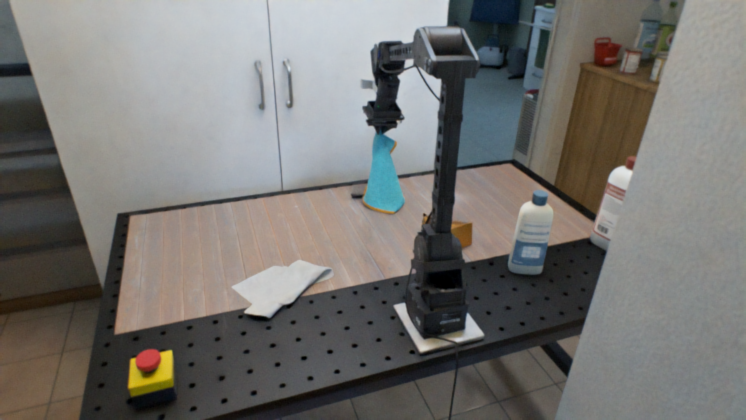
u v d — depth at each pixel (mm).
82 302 2170
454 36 860
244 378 904
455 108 842
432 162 1801
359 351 969
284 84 1480
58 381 1794
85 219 1471
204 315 1046
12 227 1945
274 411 893
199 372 914
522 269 1190
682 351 620
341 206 1472
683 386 627
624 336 710
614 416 754
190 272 1175
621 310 707
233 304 1079
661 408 666
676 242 605
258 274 1172
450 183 907
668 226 612
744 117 507
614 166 2401
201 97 1417
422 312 963
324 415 1697
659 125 603
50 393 1748
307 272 1157
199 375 908
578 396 829
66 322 2059
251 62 1417
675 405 643
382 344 987
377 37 1508
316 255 1248
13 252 1874
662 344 648
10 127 1778
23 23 1194
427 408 1732
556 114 2599
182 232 1326
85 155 1385
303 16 1406
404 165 1766
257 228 1353
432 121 1718
